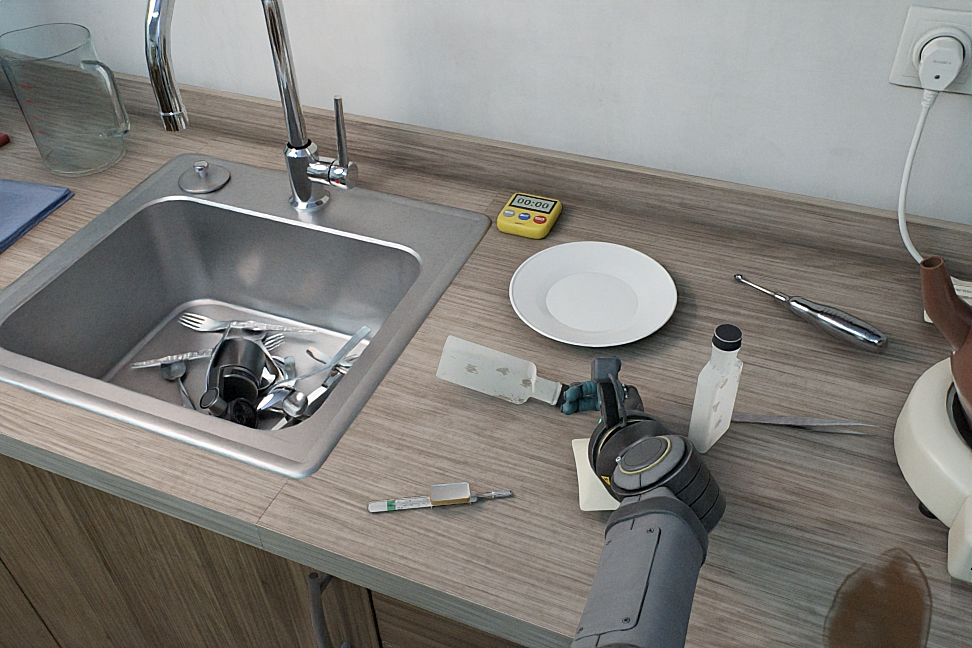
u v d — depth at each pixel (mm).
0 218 1113
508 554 727
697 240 1048
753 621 675
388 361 901
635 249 1038
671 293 946
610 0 969
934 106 906
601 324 933
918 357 886
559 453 807
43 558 1119
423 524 753
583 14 991
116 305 1129
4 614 1348
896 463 786
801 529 737
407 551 733
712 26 943
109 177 1200
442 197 1136
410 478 791
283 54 996
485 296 981
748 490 769
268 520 761
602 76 1029
